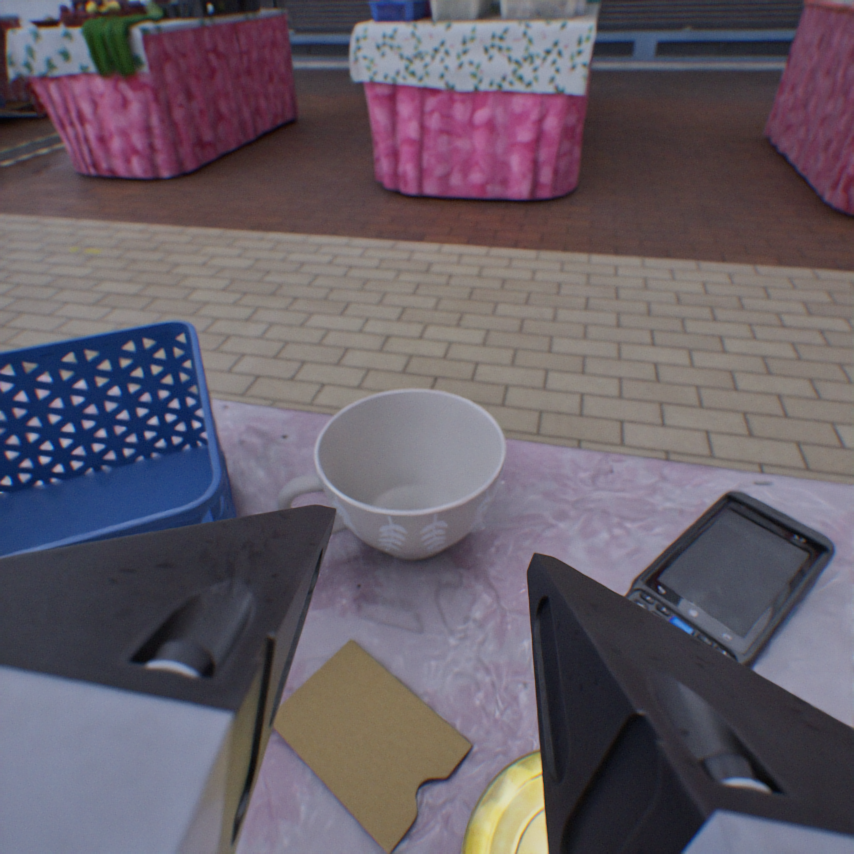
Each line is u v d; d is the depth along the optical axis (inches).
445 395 15.60
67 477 17.30
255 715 2.53
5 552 15.14
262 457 18.43
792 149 154.91
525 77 121.51
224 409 20.54
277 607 2.56
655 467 17.61
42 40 144.45
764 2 287.80
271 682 2.57
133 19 139.23
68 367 15.68
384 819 10.28
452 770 10.88
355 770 10.92
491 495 13.39
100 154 157.48
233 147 181.05
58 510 16.31
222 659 2.30
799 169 147.17
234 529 3.39
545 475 17.45
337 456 15.04
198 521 10.64
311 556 3.25
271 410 20.44
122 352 16.00
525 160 130.11
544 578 3.99
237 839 2.64
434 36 121.39
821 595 13.90
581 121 132.82
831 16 142.01
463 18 120.58
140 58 141.23
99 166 159.84
